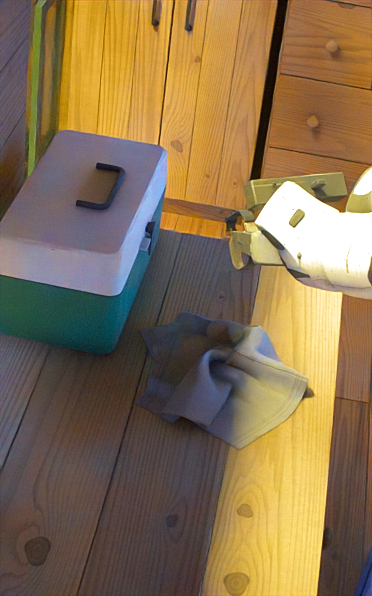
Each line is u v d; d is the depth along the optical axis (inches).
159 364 66.40
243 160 128.27
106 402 63.67
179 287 73.32
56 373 65.24
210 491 58.83
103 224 65.32
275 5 116.84
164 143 128.66
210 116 125.73
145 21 120.31
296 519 57.75
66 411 62.71
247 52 120.52
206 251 77.01
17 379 64.45
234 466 60.52
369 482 102.37
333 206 128.33
